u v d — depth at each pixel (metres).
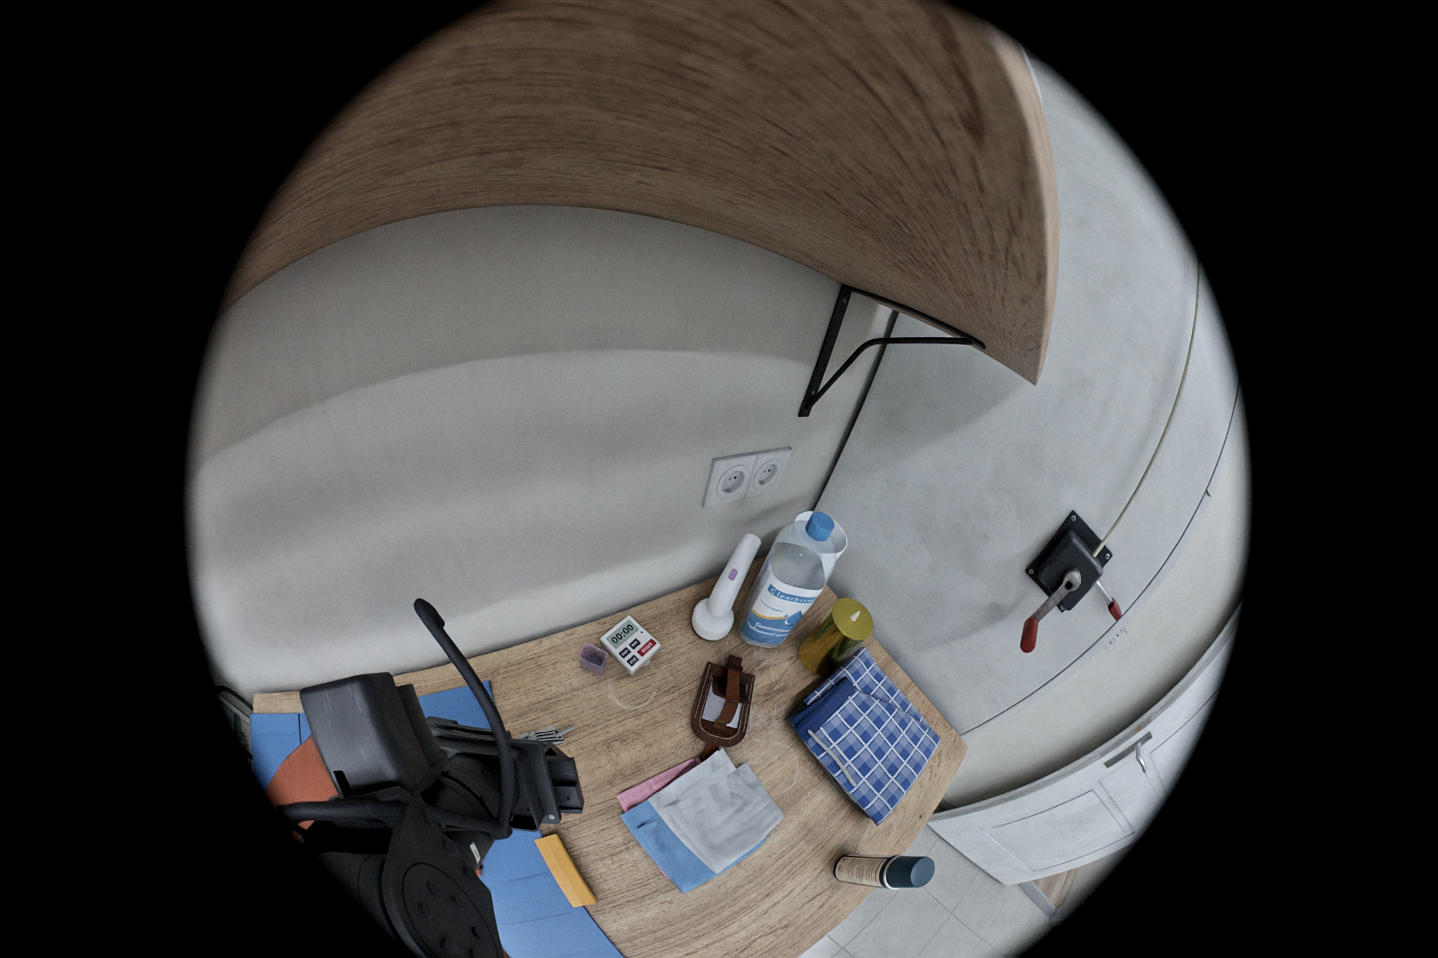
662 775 0.312
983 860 0.455
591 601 0.460
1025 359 0.164
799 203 0.097
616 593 0.484
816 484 0.643
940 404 0.407
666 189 0.113
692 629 0.502
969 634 0.409
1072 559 0.230
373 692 0.062
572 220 0.166
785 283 0.305
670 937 0.129
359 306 0.098
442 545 0.256
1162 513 0.114
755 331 0.329
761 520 0.601
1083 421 0.219
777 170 0.069
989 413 0.343
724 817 0.271
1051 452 0.271
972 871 0.455
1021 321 0.095
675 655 0.459
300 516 0.118
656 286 0.240
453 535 0.260
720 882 0.206
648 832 0.240
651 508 0.413
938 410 0.413
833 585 0.666
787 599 0.408
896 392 0.467
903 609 0.524
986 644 0.380
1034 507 0.305
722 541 0.567
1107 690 0.322
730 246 0.247
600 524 0.378
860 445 0.551
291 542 0.113
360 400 0.135
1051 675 0.268
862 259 0.161
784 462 0.506
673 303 0.259
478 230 0.130
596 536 0.386
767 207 0.116
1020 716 0.599
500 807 0.090
